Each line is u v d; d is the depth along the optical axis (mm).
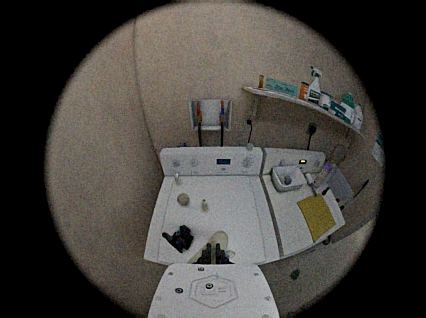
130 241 468
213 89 604
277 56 402
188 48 400
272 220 582
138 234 568
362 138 524
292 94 439
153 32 261
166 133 813
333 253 707
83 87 142
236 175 782
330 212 494
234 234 484
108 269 208
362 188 519
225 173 769
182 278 67
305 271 708
